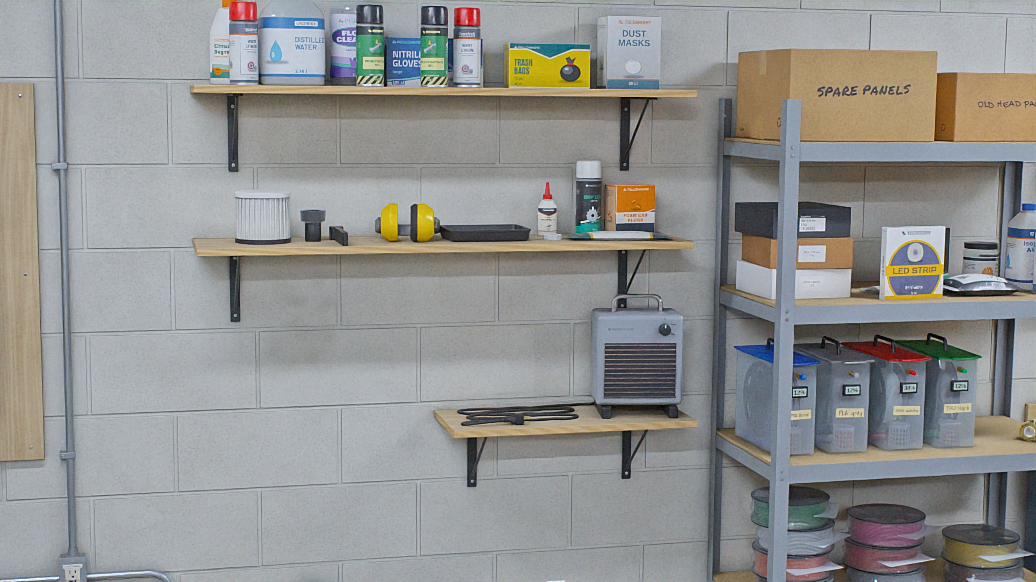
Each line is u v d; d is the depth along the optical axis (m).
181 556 3.849
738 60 3.994
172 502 3.827
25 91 3.608
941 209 4.236
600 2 3.933
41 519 3.756
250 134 3.763
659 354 3.864
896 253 3.795
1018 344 4.346
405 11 3.817
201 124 3.732
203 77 3.719
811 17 4.076
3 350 3.668
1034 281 3.946
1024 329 4.345
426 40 3.626
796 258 3.796
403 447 3.953
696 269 4.086
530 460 4.039
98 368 3.744
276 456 3.876
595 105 3.964
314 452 3.898
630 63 3.813
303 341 3.856
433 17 3.615
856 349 4.011
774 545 3.745
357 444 3.923
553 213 3.901
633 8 3.960
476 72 3.693
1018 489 4.404
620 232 3.820
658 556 4.160
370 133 3.833
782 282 3.665
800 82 3.662
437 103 3.864
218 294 3.792
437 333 3.938
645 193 3.919
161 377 3.783
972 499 4.372
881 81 3.704
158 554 3.834
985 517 4.389
